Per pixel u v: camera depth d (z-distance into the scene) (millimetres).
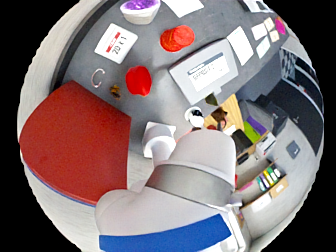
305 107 787
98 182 143
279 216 484
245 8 130
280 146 1263
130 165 454
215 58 272
